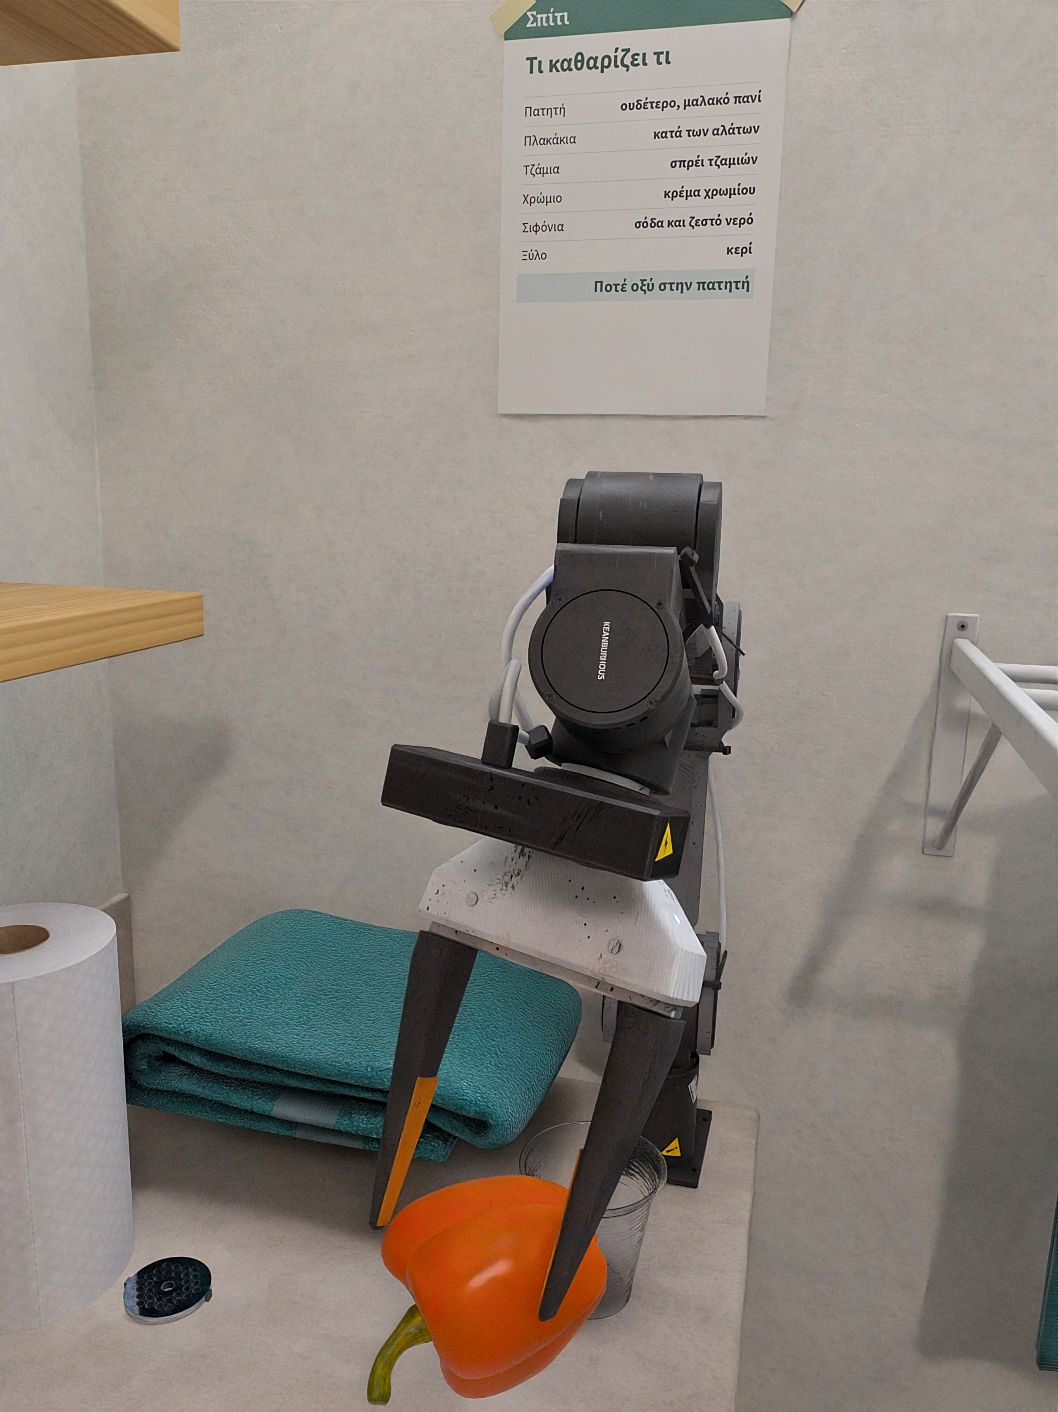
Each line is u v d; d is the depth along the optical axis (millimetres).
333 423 894
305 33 839
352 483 900
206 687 973
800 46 755
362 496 900
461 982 483
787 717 847
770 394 804
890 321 774
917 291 766
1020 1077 855
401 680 923
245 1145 843
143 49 649
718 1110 906
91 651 611
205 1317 669
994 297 754
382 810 952
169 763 998
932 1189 891
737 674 750
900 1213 902
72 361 917
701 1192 800
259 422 911
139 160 893
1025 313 751
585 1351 650
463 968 483
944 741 814
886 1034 876
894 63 742
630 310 817
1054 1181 864
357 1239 741
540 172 814
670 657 394
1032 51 721
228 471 926
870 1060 883
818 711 840
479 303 845
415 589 904
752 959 892
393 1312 677
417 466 883
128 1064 778
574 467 851
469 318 849
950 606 801
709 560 464
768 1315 952
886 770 835
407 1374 630
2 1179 632
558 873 453
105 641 622
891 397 783
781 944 883
